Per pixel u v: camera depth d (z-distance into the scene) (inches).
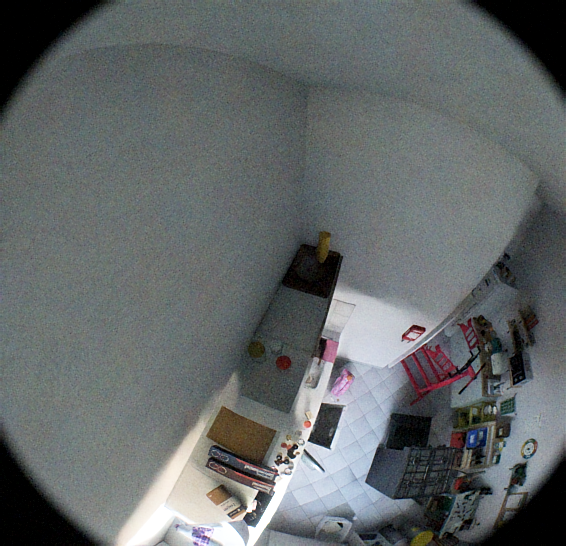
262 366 35.17
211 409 27.91
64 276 5.64
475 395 60.17
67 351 5.70
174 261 14.97
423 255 45.99
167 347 15.94
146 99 6.36
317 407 65.88
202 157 13.87
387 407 88.58
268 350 37.63
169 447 16.12
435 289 51.55
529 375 31.07
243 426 26.56
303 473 64.33
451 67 4.33
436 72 6.43
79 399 5.80
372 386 99.56
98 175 6.20
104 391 8.33
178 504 12.18
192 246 16.75
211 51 7.55
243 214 23.97
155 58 4.53
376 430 79.28
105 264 8.52
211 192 16.84
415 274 51.45
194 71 7.90
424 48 3.81
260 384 32.56
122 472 7.05
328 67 14.00
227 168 17.70
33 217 2.95
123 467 7.53
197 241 17.24
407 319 66.61
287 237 45.67
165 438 15.51
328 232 50.33
